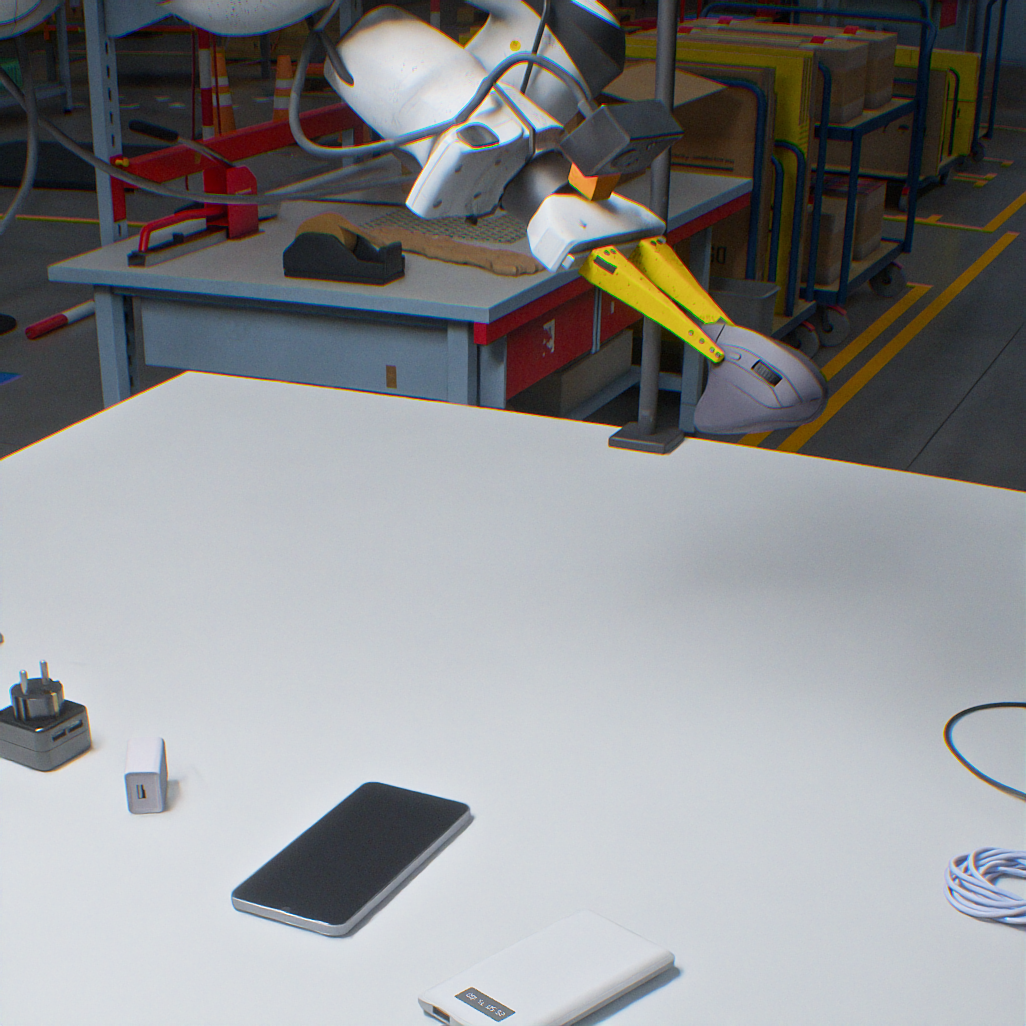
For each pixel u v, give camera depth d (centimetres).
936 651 139.0
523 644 139.5
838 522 162.6
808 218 509.2
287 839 114.7
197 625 142.7
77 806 118.3
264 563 153.6
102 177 338.2
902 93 685.4
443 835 113.5
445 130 114.5
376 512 163.9
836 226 509.6
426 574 151.4
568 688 132.9
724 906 108.1
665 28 154.8
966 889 109.6
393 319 313.9
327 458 176.9
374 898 107.2
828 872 111.3
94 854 113.1
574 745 125.4
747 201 410.9
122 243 345.0
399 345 323.7
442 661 136.8
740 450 179.7
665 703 130.9
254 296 314.4
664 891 109.5
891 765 123.1
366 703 130.8
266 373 339.0
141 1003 99.7
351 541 157.8
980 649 139.4
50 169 772.6
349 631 141.5
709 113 424.0
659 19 154.7
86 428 186.3
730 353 112.5
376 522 161.8
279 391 196.6
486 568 152.5
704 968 102.6
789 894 109.2
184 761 123.5
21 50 109.9
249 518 162.8
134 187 341.3
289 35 1120.6
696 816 117.1
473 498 167.1
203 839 114.7
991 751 125.0
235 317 334.6
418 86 114.8
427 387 326.3
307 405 192.1
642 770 122.3
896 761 123.6
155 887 109.9
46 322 535.3
